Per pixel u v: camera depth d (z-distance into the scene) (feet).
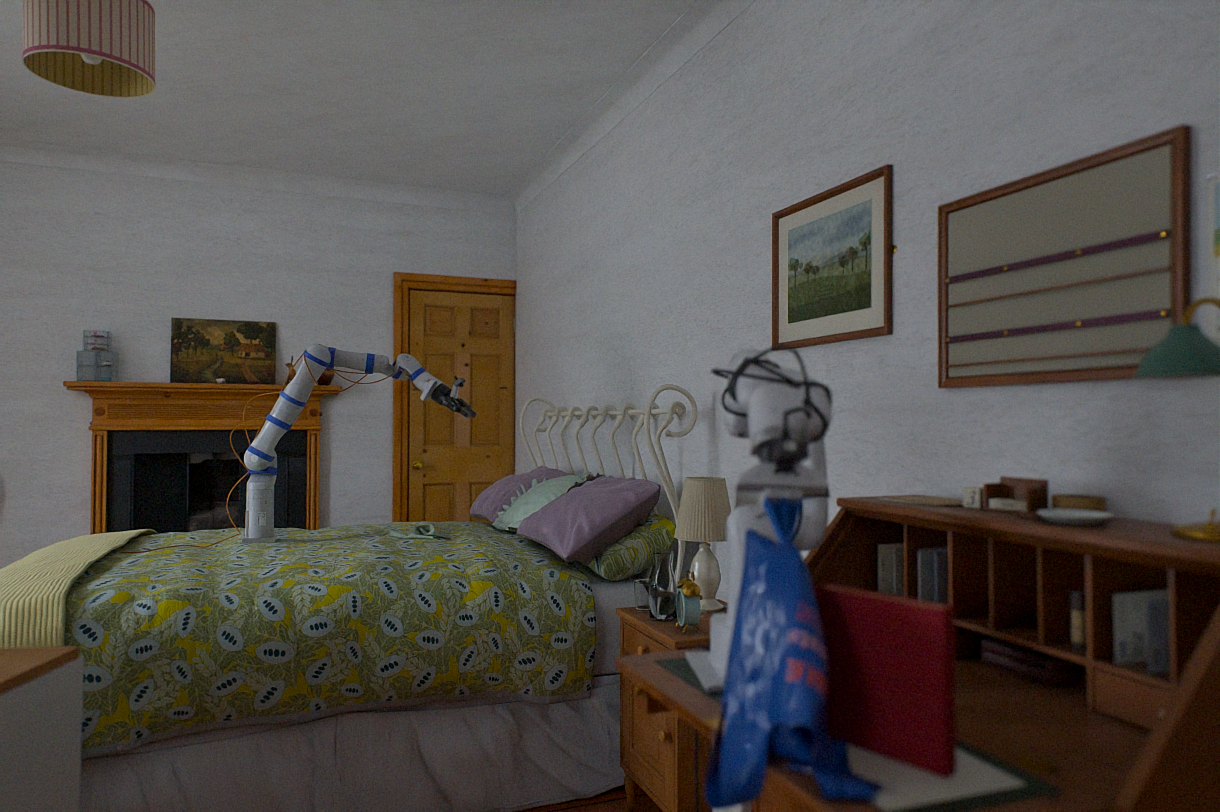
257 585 7.841
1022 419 5.391
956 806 3.144
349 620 7.689
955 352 5.863
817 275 7.414
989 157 5.665
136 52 7.396
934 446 6.105
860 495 6.875
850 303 6.981
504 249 17.065
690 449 9.736
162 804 7.157
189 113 12.475
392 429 16.175
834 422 7.203
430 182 15.911
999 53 5.604
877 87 6.732
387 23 9.614
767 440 3.910
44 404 14.084
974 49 5.804
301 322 15.589
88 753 6.833
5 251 13.922
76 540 10.094
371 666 7.693
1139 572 4.328
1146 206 4.604
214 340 14.967
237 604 7.515
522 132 13.154
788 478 3.849
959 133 5.916
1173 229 4.456
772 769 3.461
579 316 13.432
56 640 6.826
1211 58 4.354
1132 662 4.164
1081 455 5.000
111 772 7.101
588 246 13.059
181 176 14.877
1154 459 4.594
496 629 8.176
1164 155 4.518
